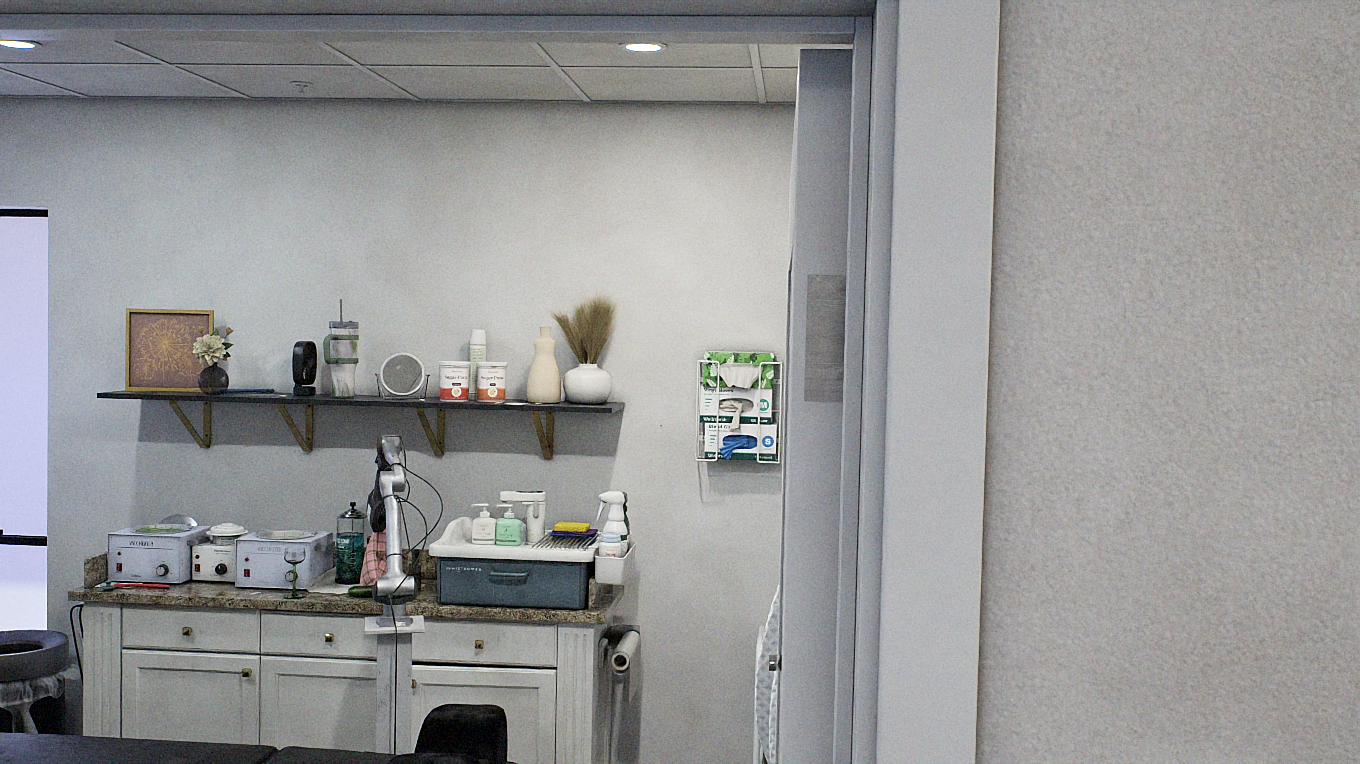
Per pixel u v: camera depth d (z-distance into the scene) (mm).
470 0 791
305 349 4453
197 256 4652
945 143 748
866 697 778
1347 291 745
